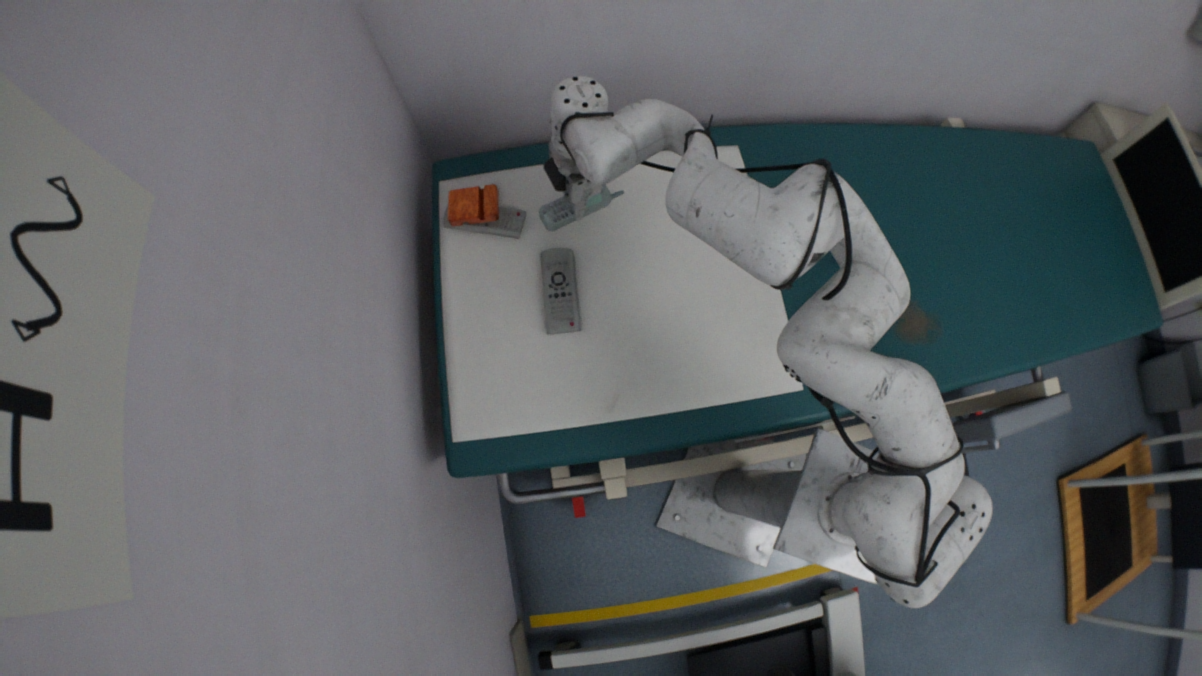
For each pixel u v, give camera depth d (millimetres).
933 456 421
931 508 415
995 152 955
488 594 1061
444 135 1061
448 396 808
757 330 836
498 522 1325
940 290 857
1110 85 909
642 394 808
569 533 1460
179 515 261
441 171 919
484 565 1083
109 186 221
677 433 792
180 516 262
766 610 1389
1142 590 1285
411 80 871
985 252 881
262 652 303
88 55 183
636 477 1339
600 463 935
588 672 1343
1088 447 1488
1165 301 836
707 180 474
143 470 236
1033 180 938
